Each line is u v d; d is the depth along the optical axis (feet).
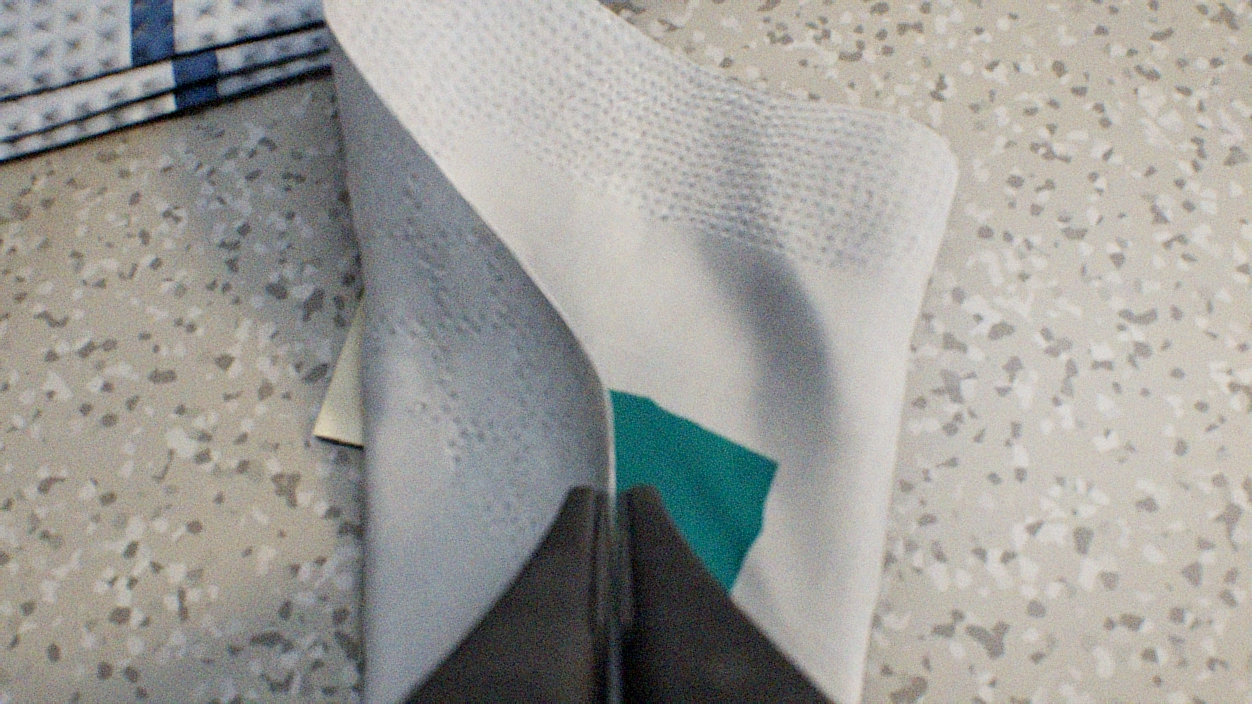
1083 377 0.443
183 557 0.429
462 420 0.400
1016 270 0.463
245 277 0.478
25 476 0.445
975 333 0.453
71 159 0.507
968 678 0.398
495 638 0.222
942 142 0.443
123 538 0.433
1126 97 0.496
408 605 0.389
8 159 0.509
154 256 0.484
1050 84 0.501
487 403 0.394
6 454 0.449
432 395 0.405
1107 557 0.414
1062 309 0.455
